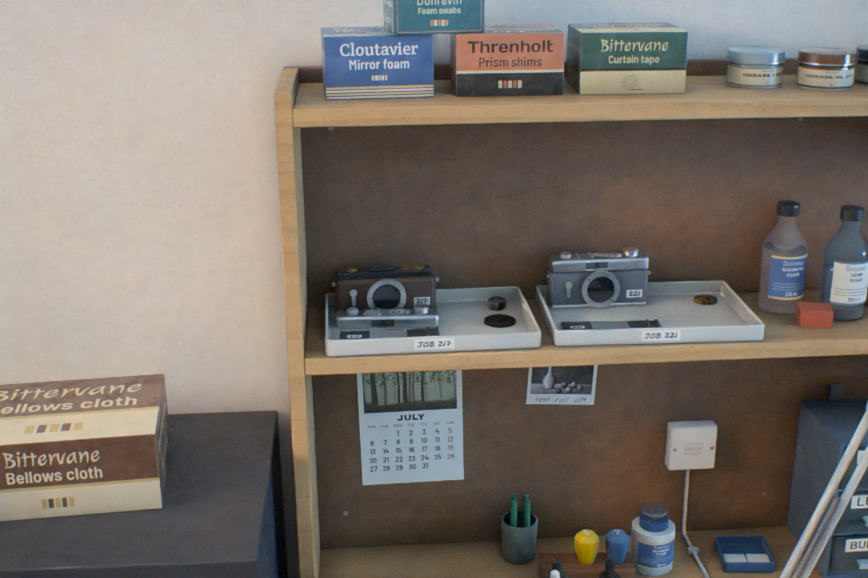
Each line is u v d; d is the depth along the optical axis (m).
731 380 1.672
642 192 1.569
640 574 1.641
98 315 1.587
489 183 1.550
